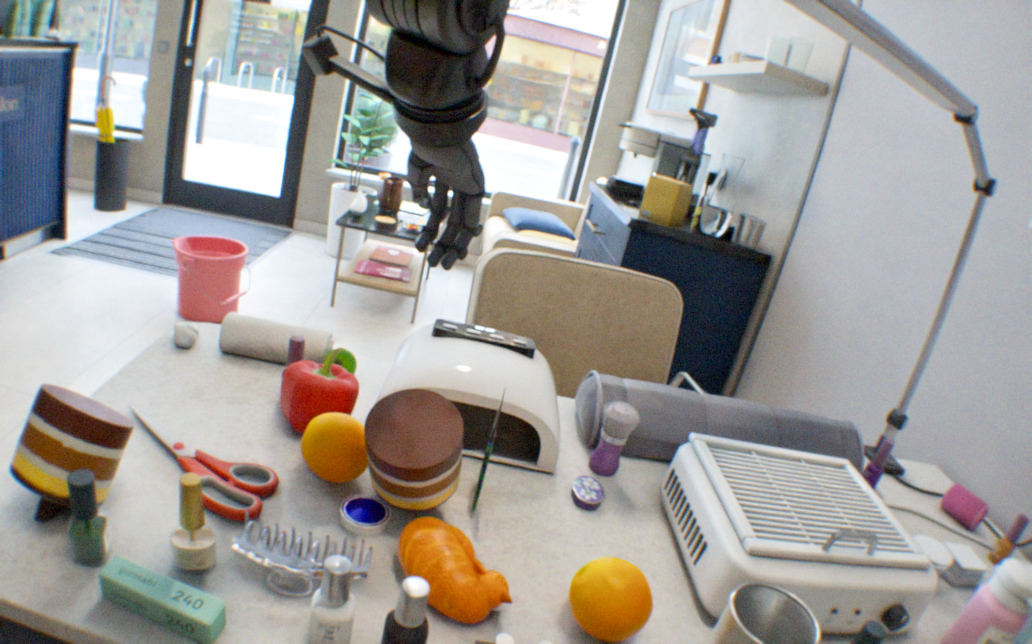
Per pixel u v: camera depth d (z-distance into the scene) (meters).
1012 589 0.428
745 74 1.624
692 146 1.884
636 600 0.430
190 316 2.443
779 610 0.425
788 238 1.608
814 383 1.367
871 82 1.288
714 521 0.526
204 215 3.894
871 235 1.236
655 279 1.296
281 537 0.449
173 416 0.598
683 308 1.737
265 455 0.582
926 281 1.034
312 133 3.793
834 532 0.525
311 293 3.051
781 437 0.751
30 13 3.052
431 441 0.509
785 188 1.674
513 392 0.643
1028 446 0.728
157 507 0.474
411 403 0.536
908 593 0.472
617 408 0.666
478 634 0.439
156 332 2.295
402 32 0.353
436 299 3.374
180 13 3.476
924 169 1.075
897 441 1.037
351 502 0.532
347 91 3.771
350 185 3.506
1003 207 0.850
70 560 0.392
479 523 0.565
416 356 0.676
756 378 1.658
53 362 1.900
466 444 0.671
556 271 1.248
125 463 0.511
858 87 1.344
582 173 3.970
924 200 1.067
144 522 0.454
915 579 0.482
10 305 2.171
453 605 0.434
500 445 0.685
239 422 0.621
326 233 4.030
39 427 0.396
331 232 3.616
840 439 0.768
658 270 1.696
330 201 3.962
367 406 0.715
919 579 0.483
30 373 1.800
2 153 2.307
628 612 0.426
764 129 1.864
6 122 2.276
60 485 0.396
